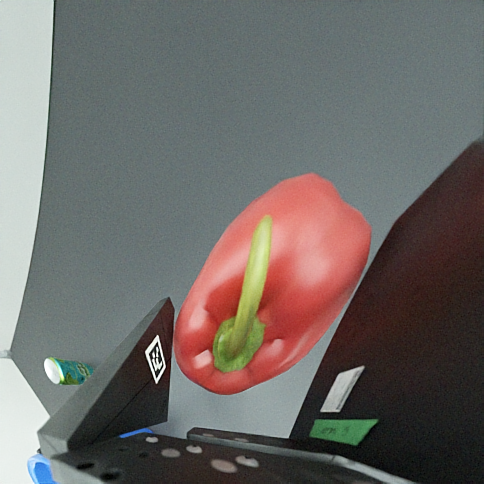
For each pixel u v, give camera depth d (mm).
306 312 54
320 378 54
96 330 342
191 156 184
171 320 74
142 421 65
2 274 352
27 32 205
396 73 138
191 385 293
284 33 149
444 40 132
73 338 387
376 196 150
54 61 214
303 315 55
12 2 197
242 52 158
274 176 165
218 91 167
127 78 190
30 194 274
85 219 258
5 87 218
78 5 193
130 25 181
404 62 136
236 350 61
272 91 156
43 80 220
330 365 51
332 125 149
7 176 257
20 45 207
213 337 72
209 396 286
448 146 138
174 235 213
